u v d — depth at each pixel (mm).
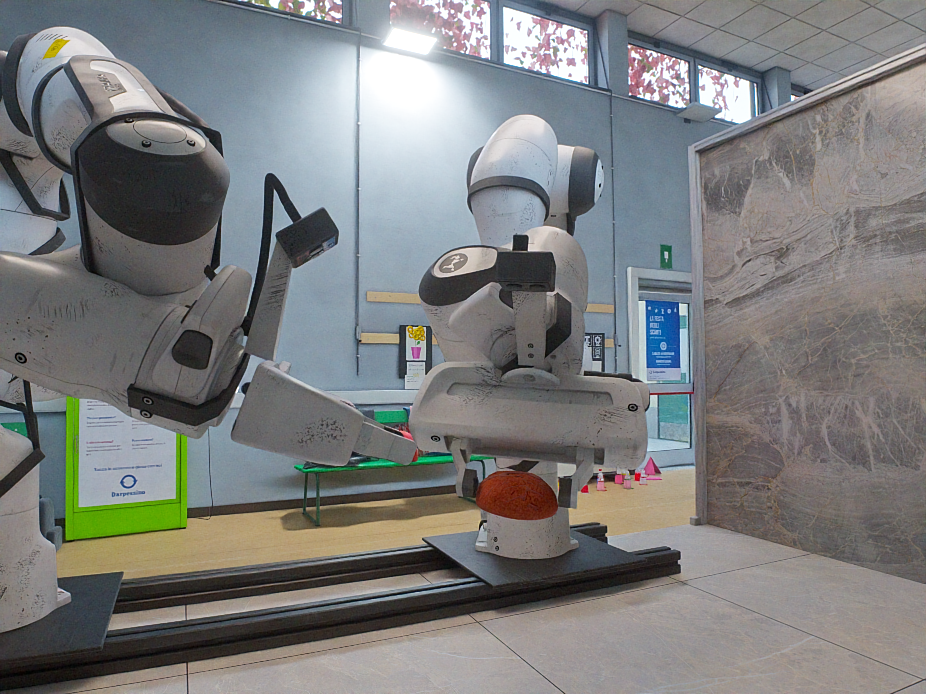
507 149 782
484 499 473
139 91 484
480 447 529
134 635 732
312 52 5463
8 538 737
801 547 1204
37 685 680
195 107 5018
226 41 5142
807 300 1202
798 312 1220
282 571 997
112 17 4764
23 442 766
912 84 1018
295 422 363
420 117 5901
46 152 561
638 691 677
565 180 914
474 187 784
